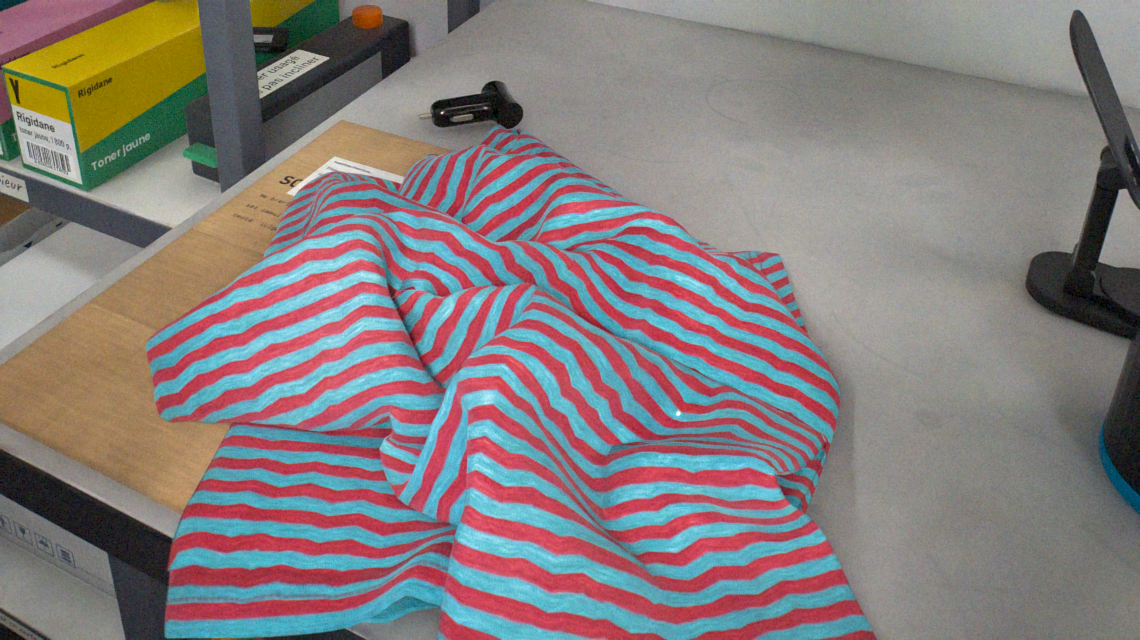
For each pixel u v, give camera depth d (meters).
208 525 0.390
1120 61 0.755
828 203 0.625
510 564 0.337
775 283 0.542
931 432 0.452
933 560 0.391
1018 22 0.778
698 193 0.632
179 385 0.432
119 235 0.786
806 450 0.403
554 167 0.532
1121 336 0.515
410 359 0.410
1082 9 0.754
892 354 0.499
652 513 0.393
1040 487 0.425
